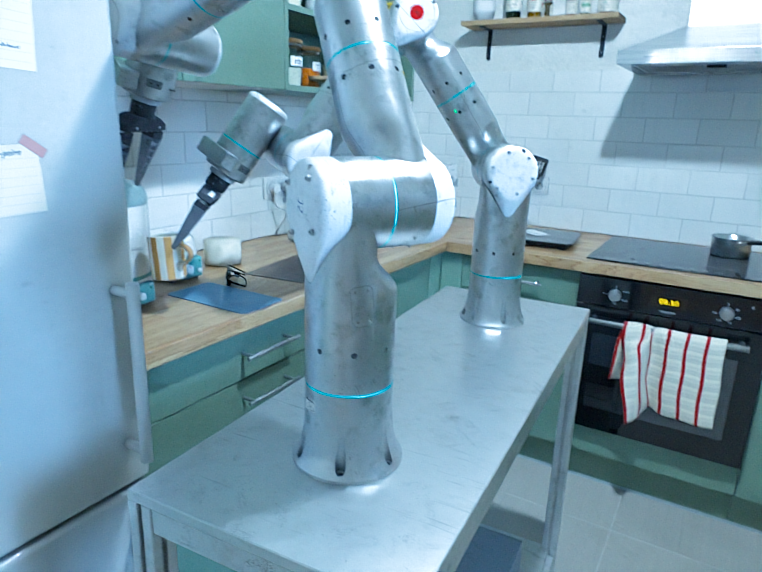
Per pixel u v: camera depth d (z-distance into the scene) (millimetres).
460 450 879
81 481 1035
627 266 2045
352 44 777
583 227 2677
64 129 904
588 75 2527
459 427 945
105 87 949
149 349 1196
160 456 1309
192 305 1477
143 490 763
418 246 2257
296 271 1826
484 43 2731
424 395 1051
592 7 2470
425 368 1165
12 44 822
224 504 741
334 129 1266
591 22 2425
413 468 830
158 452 1302
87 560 1075
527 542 1797
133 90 1168
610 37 2460
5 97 826
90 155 946
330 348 756
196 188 2004
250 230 2267
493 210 1350
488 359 1220
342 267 720
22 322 899
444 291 1697
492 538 1660
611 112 2513
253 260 1954
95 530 1079
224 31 1579
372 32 781
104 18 929
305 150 1245
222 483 782
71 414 996
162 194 1890
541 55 2614
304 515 725
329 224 689
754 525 2108
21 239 876
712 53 1887
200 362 1364
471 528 760
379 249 2182
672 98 2387
